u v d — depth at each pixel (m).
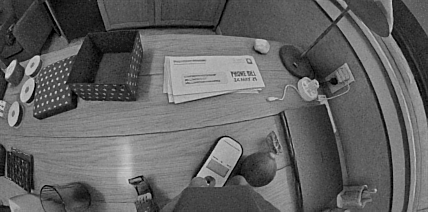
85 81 0.265
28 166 0.128
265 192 0.275
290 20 0.591
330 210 0.228
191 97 0.322
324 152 0.327
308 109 0.374
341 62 0.386
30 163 0.144
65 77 0.241
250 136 0.326
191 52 0.387
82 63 0.245
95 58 0.304
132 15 1.081
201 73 0.351
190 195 0.052
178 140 0.286
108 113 0.269
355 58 0.327
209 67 0.364
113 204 0.194
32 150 0.161
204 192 0.056
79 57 0.229
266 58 0.451
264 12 0.763
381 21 0.125
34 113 0.179
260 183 0.227
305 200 0.256
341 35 0.362
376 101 0.263
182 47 0.387
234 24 1.146
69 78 0.201
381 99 0.238
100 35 0.262
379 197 0.177
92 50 0.283
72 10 0.769
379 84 0.243
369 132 0.284
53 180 0.161
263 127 0.343
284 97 0.401
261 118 0.353
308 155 0.311
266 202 0.092
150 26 1.340
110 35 0.271
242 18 1.012
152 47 0.365
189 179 0.258
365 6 0.150
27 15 0.447
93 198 0.185
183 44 0.393
